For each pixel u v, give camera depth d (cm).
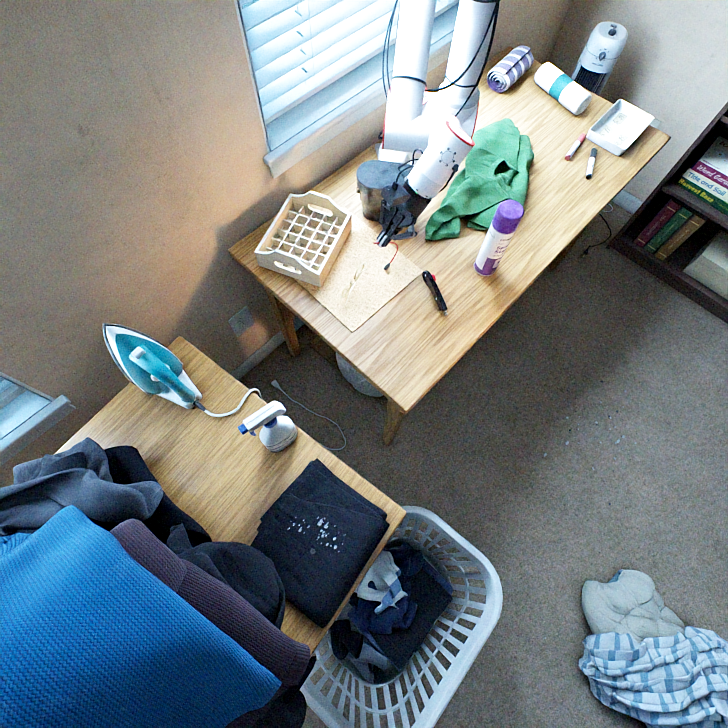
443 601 143.5
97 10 69.6
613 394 192.0
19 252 85.5
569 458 179.9
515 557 164.0
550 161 143.4
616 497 174.0
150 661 53.8
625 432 185.1
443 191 136.8
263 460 103.3
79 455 90.9
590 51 170.6
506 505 171.6
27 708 46.4
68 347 110.1
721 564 165.1
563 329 204.7
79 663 50.0
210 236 121.4
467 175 134.7
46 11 65.2
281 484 101.2
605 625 146.0
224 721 68.2
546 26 187.5
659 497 174.5
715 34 165.5
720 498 175.0
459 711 144.5
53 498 80.6
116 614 54.0
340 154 140.3
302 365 193.5
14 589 55.3
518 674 149.1
